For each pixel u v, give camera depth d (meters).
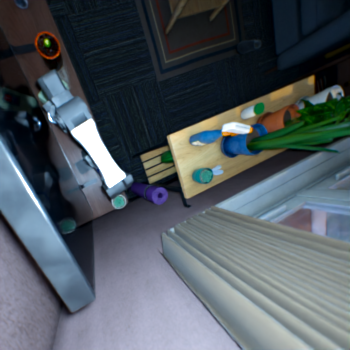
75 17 1.087
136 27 1.194
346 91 1.199
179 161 0.705
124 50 1.204
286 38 1.298
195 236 0.433
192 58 1.347
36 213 0.188
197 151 0.718
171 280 0.443
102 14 1.123
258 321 0.218
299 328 0.191
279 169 0.827
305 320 0.202
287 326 0.203
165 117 1.392
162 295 0.411
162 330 0.334
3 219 0.431
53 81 0.337
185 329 0.319
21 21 0.607
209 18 1.316
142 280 0.485
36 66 0.646
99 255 0.730
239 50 1.413
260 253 0.307
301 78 1.383
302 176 0.701
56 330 0.437
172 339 0.312
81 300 0.228
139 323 0.367
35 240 0.194
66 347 0.382
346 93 1.203
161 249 0.591
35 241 0.194
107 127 1.285
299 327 0.191
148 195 0.903
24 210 0.184
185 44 1.309
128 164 1.392
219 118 0.713
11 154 0.175
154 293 0.426
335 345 0.166
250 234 0.361
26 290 0.395
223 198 0.772
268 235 0.352
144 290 0.448
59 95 0.354
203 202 0.817
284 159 0.923
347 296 0.198
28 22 0.613
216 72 1.430
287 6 1.223
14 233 0.449
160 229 0.732
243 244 0.342
